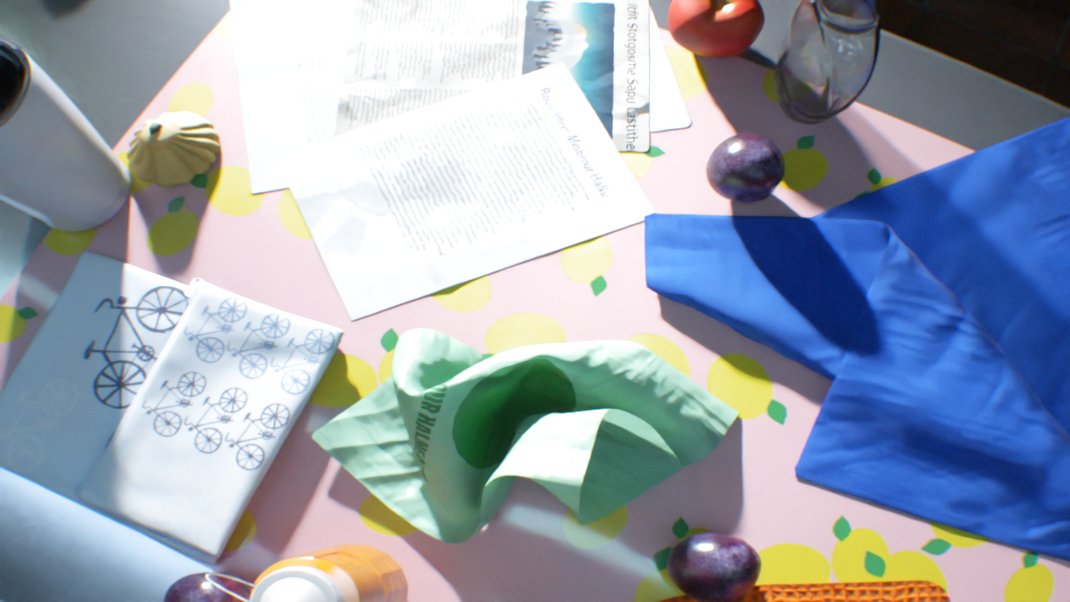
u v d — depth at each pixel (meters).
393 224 0.647
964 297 0.625
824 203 0.648
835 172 0.655
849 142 0.661
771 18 0.693
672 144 0.662
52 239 0.650
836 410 0.599
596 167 0.657
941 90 0.674
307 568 0.436
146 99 0.682
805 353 0.605
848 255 0.632
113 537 0.590
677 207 0.648
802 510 0.589
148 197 0.658
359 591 0.448
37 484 0.600
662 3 0.698
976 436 0.583
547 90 0.674
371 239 0.645
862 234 0.635
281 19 0.698
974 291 0.626
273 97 0.677
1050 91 1.595
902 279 0.610
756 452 0.600
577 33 0.688
